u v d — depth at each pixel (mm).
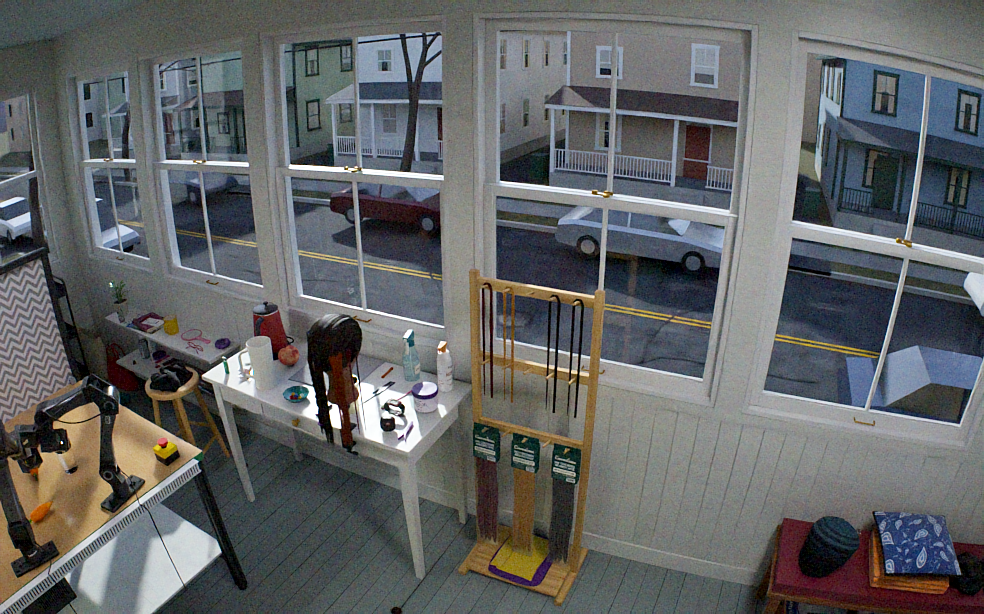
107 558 1977
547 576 2357
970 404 1688
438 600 2274
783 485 2066
